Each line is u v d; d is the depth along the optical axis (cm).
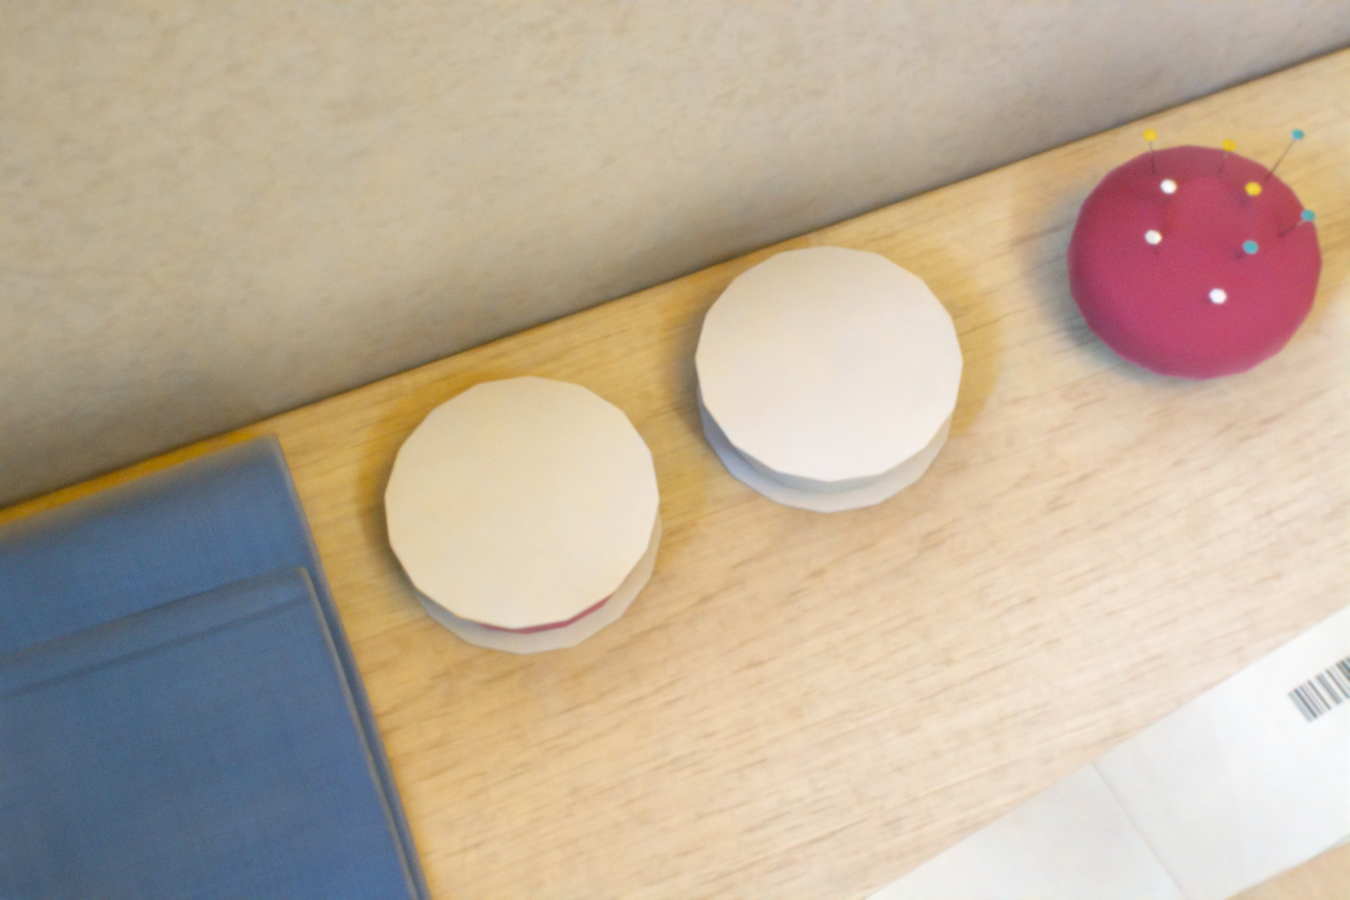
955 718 49.3
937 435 52.6
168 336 48.8
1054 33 51.9
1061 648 50.1
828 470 50.0
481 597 48.7
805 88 49.7
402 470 50.3
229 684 49.0
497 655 50.4
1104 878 47.4
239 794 48.1
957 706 49.5
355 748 48.8
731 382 51.2
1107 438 52.7
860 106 51.5
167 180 43.4
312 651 49.4
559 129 47.3
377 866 47.4
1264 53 57.2
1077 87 54.9
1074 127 56.8
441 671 50.2
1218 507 51.7
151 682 48.8
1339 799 48.2
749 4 45.7
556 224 51.0
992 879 47.5
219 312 48.7
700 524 51.9
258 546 49.3
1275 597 50.6
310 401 54.2
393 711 49.8
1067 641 50.2
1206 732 49.0
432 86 44.0
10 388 48.2
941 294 54.8
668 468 52.6
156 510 49.1
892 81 51.0
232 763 48.4
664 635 50.5
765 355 51.6
